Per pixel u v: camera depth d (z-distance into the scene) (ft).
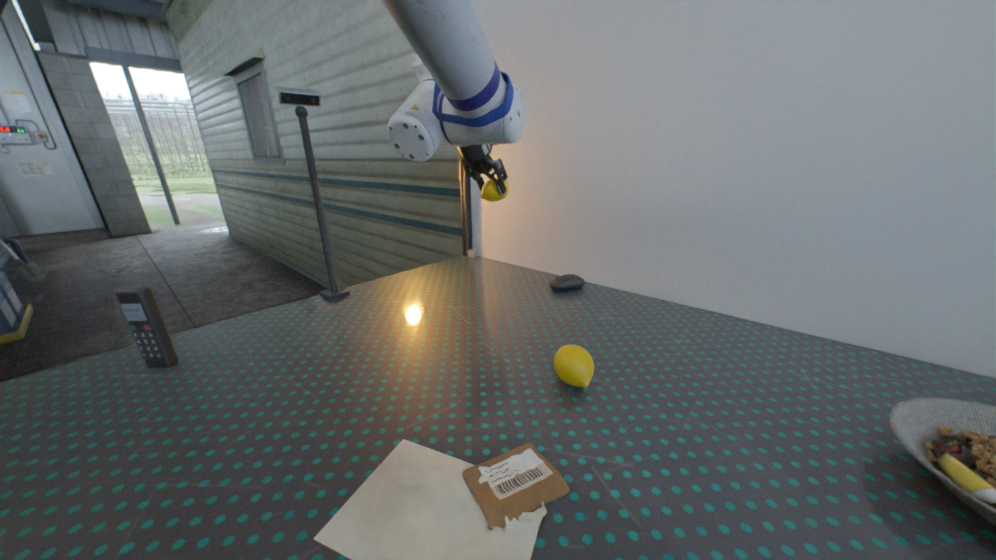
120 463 1.470
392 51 5.771
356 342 2.426
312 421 1.700
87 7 16.149
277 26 8.239
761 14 2.218
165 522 1.230
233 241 16.662
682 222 2.846
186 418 1.723
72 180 18.854
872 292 2.238
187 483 1.378
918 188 1.998
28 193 17.917
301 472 1.424
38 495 1.331
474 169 3.026
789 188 2.360
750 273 2.638
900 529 1.198
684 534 1.184
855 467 1.436
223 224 20.964
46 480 1.393
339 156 7.932
